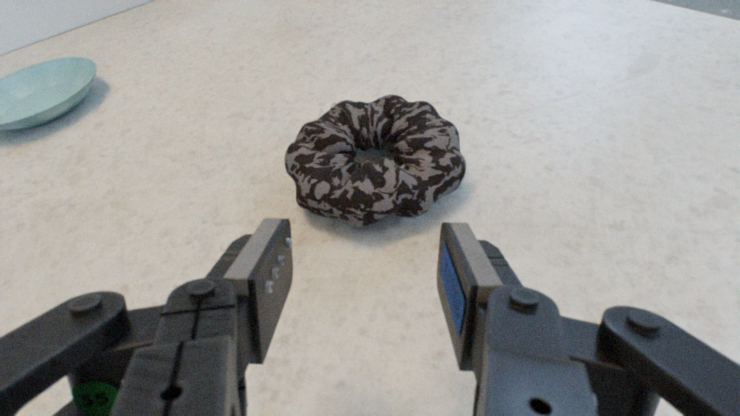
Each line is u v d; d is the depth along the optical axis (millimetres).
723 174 223
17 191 293
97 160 307
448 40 371
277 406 167
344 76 348
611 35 343
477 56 345
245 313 81
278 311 104
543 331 65
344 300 198
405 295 196
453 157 219
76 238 251
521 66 326
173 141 312
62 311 69
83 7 517
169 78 388
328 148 241
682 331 66
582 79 303
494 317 69
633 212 213
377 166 219
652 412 67
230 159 287
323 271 211
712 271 184
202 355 52
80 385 68
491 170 247
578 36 348
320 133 243
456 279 92
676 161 234
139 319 75
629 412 67
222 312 69
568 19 372
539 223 215
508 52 343
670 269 188
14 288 229
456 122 285
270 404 168
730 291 177
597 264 194
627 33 342
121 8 543
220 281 79
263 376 177
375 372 172
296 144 243
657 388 59
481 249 96
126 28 499
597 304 181
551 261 199
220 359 51
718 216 204
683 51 313
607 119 267
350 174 226
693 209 209
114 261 234
